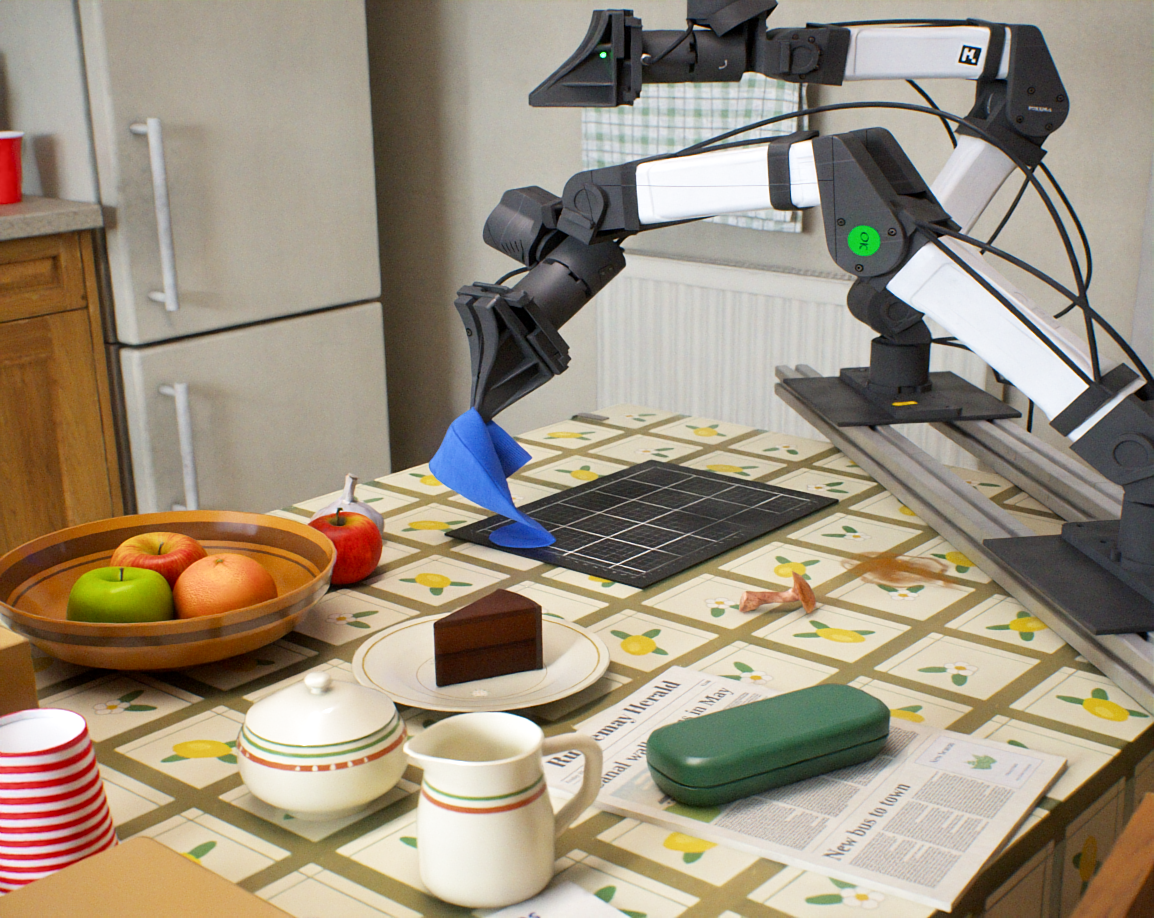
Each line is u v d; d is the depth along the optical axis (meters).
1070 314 2.542
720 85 2.714
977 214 1.690
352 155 2.920
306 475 3.009
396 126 3.337
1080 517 1.460
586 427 1.810
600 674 1.128
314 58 2.805
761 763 0.970
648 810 0.968
